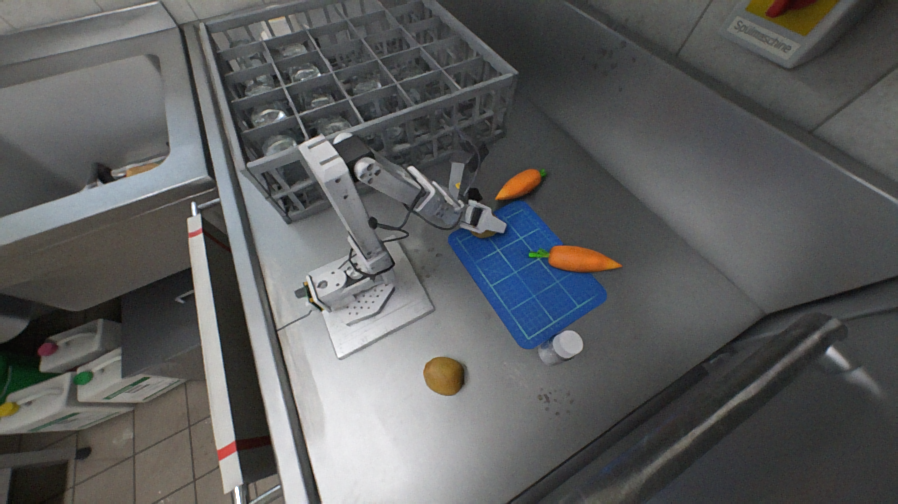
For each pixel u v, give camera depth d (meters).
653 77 0.441
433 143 0.551
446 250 0.504
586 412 0.383
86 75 0.765
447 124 0.632
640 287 0.467
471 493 0.345
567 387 0.398
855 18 0.277
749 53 0.361
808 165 0.338
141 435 1.138
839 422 0.190
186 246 0.752
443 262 0.493
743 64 0.370
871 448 0.161
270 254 0.505
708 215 0.456
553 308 0.448
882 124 0.300
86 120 0.831
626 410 0.384
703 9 0.381
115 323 1.149
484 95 0.631
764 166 0.372
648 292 0.463
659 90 0.441
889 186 0.304
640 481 0.194
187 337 0.977
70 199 0.545
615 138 0.541
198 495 1.047
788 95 0.348
